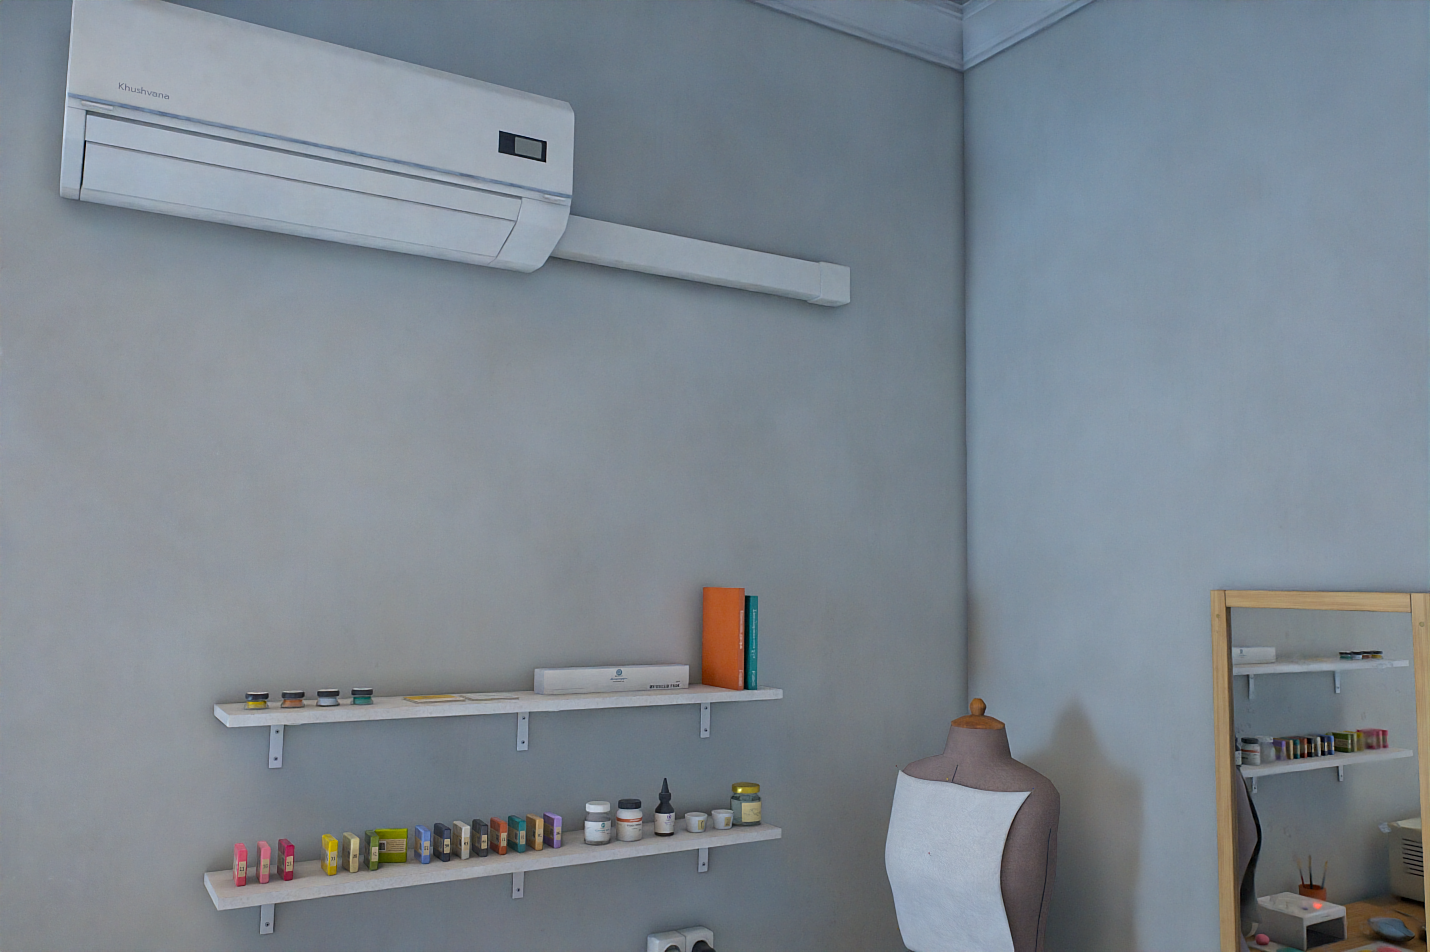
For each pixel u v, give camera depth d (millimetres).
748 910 2339
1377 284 1921
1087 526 2424
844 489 2554
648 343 2318
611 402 2263
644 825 2206
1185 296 2249
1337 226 1988
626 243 2247
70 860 1722
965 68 2834
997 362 2688
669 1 2409
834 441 2550
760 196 2495
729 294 2432
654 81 2374
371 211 1911
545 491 2175
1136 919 2256
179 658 1821
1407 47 1903
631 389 2289
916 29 2742
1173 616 2226
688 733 2297
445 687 2044
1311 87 2047
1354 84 1978
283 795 1887
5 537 1710
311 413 1958
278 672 1898
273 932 1863
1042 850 2079
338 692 1841
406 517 2031
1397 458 1875
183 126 1709
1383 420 1898
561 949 2121
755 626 2218
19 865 1688
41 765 1712
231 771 1849
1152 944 2221
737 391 2423
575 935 2137
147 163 1719
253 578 1889
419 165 1889
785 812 2405
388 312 2042
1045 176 2592
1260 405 2094
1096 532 2403
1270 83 2118
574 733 2168
